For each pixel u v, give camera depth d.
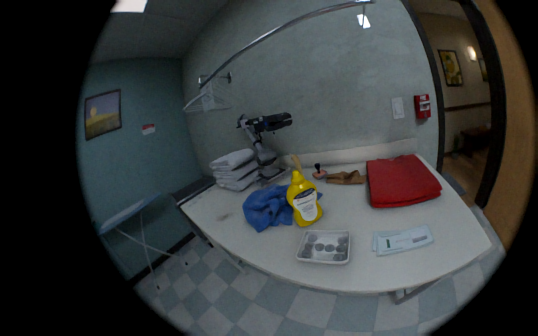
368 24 0.516
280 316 0.293
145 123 0.787
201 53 1.018
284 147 0.900
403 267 0.130
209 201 0.578
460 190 0.759
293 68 0.740
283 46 0.721
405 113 0.587
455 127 1.324
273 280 0.645
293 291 0.535
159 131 0.994
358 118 0.691
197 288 0.338
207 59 0.994
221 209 0.499
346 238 0.273
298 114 0.805
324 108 0.742
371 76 0.607
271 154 0.738
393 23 0.460
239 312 0.259
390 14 0.444
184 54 1.184
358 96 0.661
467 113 1.138
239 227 0.377
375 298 0.328
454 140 1.294
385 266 0.154
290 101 0.802
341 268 0.190
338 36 0.601
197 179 1.464
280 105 0.832
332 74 0.676
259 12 0.694
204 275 0.533
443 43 1.027
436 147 0.546
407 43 0.471
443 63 1.157
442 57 1.130
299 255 0.246
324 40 0.633
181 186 1.188
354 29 0.557
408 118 0.587
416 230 0.201
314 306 0.383
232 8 0.750
